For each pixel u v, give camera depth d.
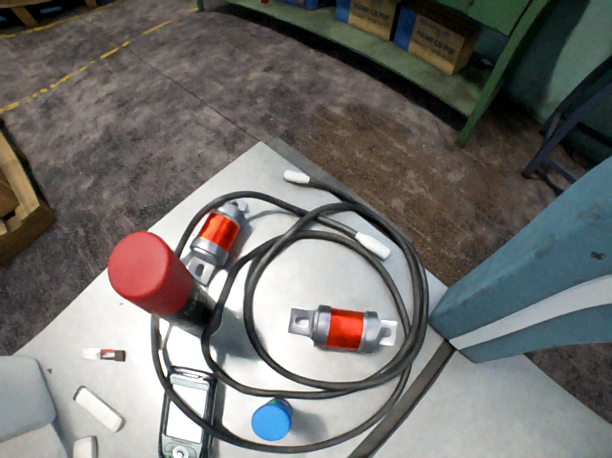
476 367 0.277
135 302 0.163
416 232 1.141
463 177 1.274
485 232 1.150
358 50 1.389
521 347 0.200
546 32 1.213
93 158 1.277
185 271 0.198
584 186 0.122
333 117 1.402
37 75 1.635
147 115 1.404
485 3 0.816
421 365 0.280
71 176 1.229
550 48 1.240
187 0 2.114
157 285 0.163
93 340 0.277
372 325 0.261
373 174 1.257
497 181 1.277
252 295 0.310
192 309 0.217
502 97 1.602
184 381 0.248
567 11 1.132
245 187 0.369
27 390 0.228
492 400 0.259
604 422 0.249
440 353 0.297
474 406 0.257
